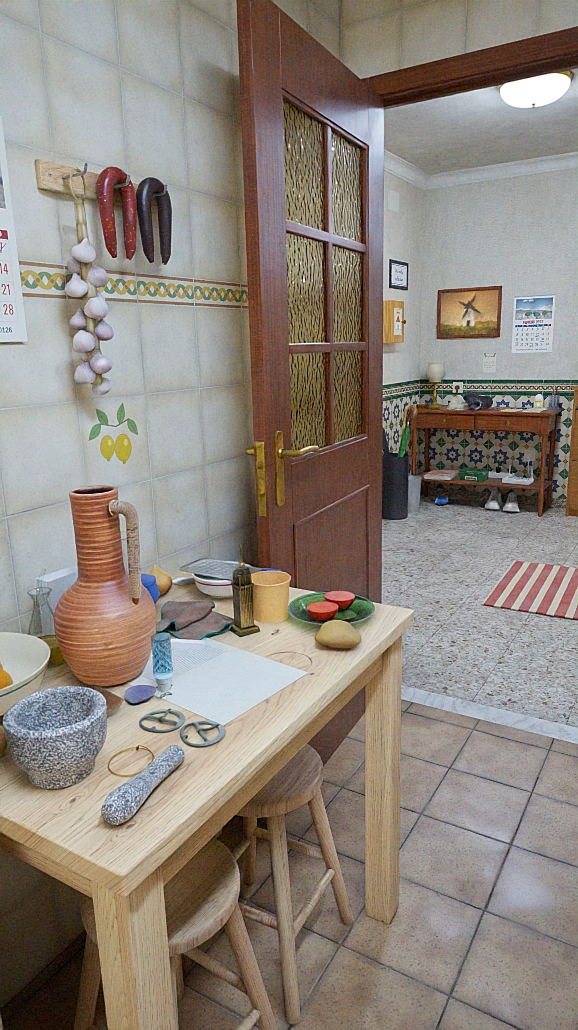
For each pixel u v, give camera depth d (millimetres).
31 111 1246
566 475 5333
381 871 1547
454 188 5296
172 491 1686
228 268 1787
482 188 5192
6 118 1205
